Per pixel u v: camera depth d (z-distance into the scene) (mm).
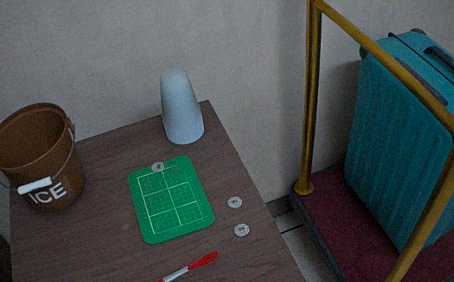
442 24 1174
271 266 645
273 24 984
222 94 1089
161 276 653
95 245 707
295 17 989
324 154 1431
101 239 715
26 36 785
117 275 661
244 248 675
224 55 1004
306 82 1028
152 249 691
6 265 1022
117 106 1001
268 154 1324
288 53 1064
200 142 856
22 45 796
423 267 1097
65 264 682
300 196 1349
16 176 665
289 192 1520
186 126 825
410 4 1072
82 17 807
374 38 1124
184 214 732
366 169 1134
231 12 924
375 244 1184
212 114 911
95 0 791
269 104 1172
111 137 897
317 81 1018
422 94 599
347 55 1137
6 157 742
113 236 717
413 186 930
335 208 1298
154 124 910
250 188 760
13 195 809
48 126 788
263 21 969
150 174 806
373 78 947
